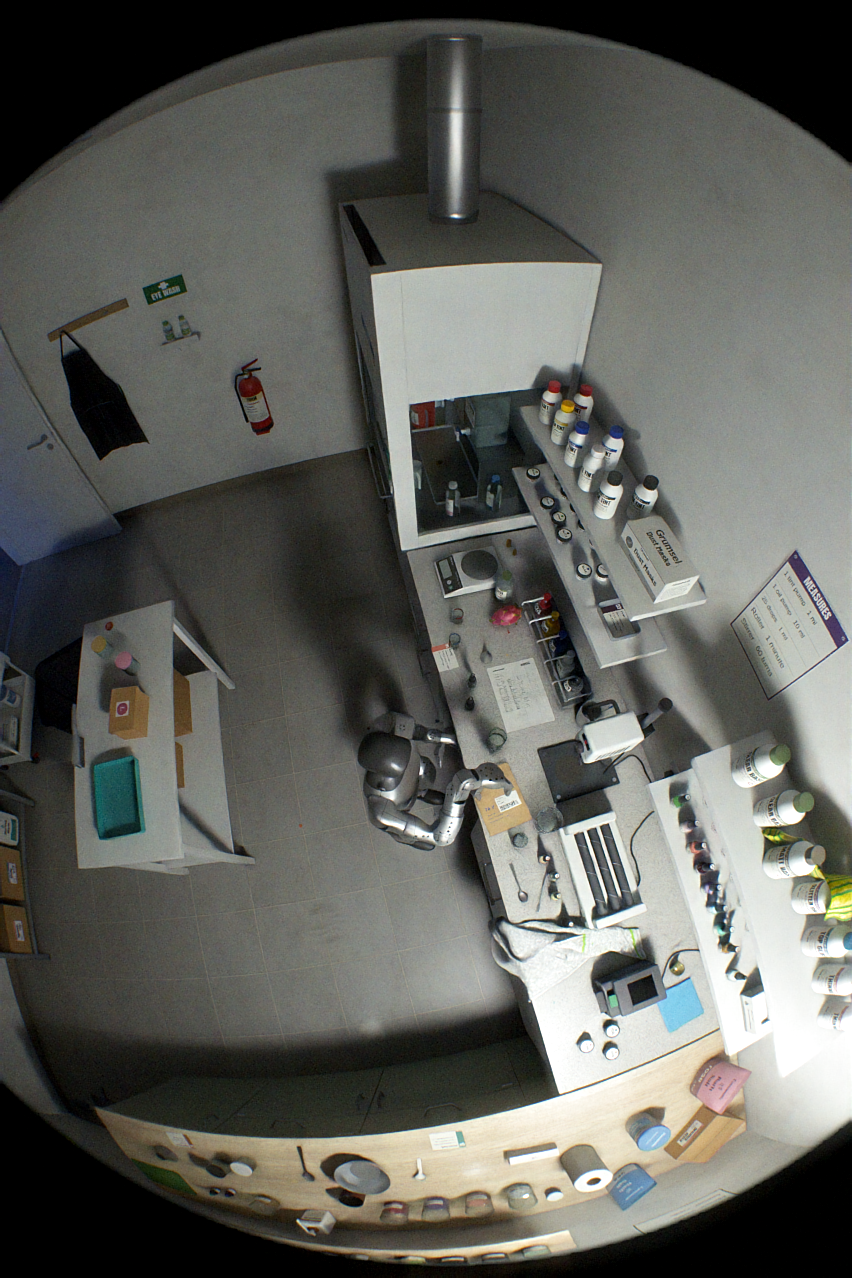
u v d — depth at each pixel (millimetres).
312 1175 931
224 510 3371
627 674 1707
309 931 2138
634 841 1515
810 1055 614
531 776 1626
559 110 875
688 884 1073
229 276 2119
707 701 1243
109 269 1776
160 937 2067
